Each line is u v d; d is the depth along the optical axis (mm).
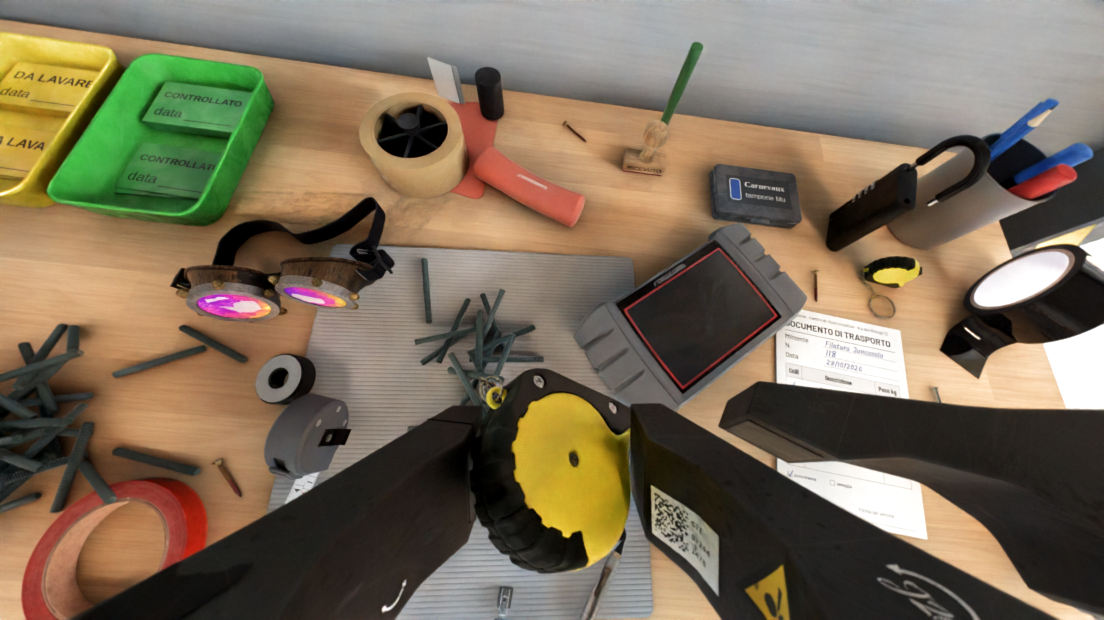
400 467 70
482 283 374
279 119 423
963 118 474
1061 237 541
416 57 458
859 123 495
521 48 435
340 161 411
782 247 426
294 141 415
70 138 364
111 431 306
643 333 334
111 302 340
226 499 297
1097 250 1640
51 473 293
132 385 319
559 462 83
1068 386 1402
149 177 378
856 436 77
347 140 421
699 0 372
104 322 334
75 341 298
